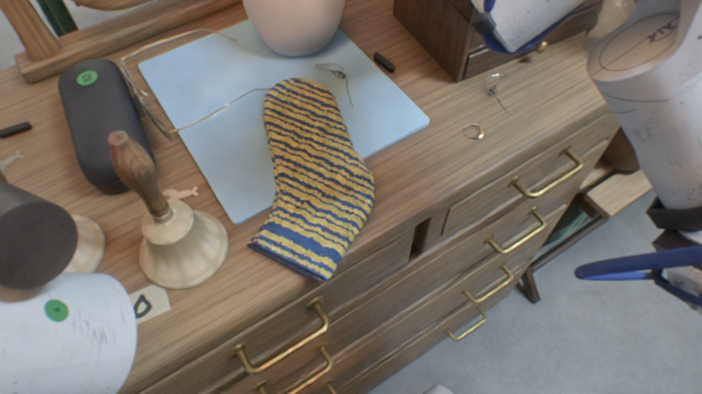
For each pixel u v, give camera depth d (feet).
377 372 3.257
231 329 1.436
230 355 1.638
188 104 1.856
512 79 1.934
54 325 0.668
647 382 3.989
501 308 4.343
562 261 4.583
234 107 1.845
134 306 1.439
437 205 1.645
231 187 1.650
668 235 1.199
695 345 4.147
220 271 1.499
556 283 4.465
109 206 1.629
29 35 1.825
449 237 2.150
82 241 1.484
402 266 2.078
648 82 0.920
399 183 1.670
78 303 0.714
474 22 0.877
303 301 1.673
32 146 1.770
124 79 1.797
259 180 1.664
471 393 3.959
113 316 0.751
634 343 4.163
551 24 0.916
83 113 1.632
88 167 1.529
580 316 4.296
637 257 0.595
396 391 3.973
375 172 1.695
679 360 4.081
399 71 1.962
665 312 4.307
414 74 1.952
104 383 0.740
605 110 1.927
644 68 0.914
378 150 1.740
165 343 1.381
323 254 1.471
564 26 1.969
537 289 4.299
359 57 1.988
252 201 1.619
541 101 1.870
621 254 4.617
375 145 1.742
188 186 1.670
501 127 1.801
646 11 1.011
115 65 1.783
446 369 4.064
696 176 1.022
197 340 1.386
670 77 0.905
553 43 2.037
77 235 0.650
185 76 1.937
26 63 1.903
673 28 0.930
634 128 1.024
